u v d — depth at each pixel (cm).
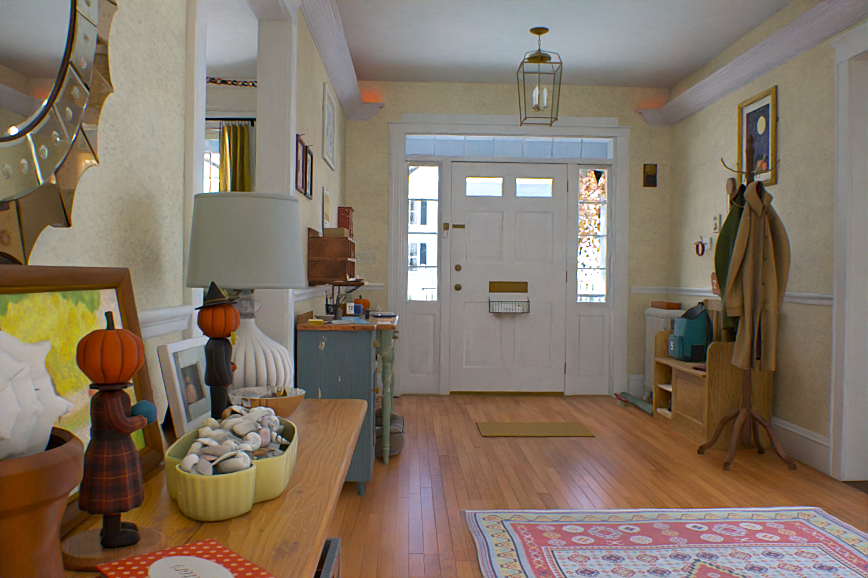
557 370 654.0
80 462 55.8
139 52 151.9
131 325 113.0
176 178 178.2
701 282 581.6
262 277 153.4
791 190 442.5
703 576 257.6
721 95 541.1
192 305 185.2
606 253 659.7
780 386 453.4
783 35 429.2
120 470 75.0
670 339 543.2
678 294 631.9
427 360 655.3
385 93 645.5
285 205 158.3
